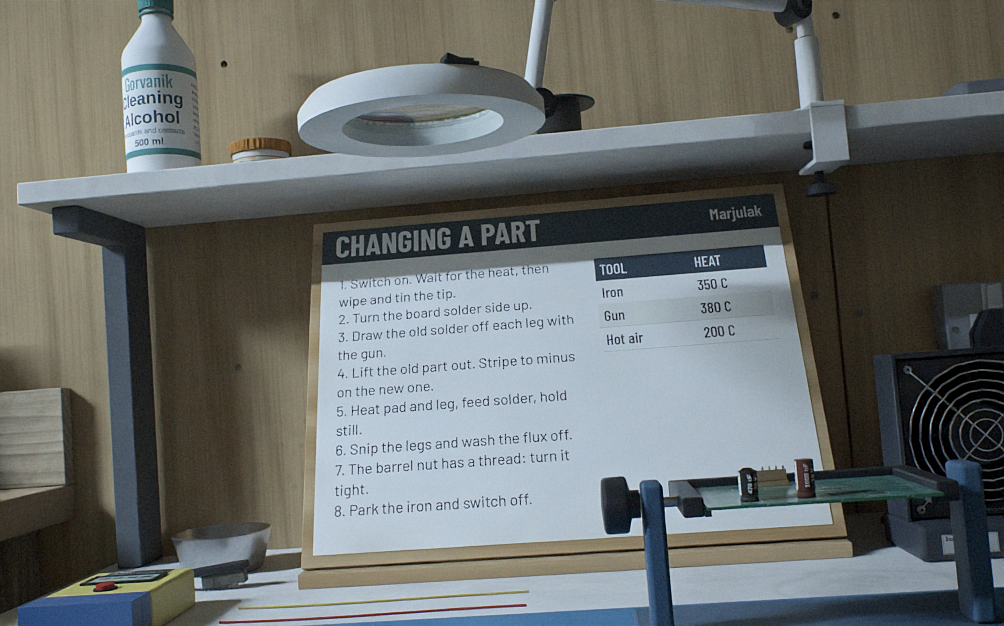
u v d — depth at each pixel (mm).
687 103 980
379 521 805
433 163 825
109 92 1030
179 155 908
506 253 890
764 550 756
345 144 730
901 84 964
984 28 960
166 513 1001
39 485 995
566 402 828
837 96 968
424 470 818
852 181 962
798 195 966
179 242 1015
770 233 870
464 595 718
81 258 1023
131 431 947
